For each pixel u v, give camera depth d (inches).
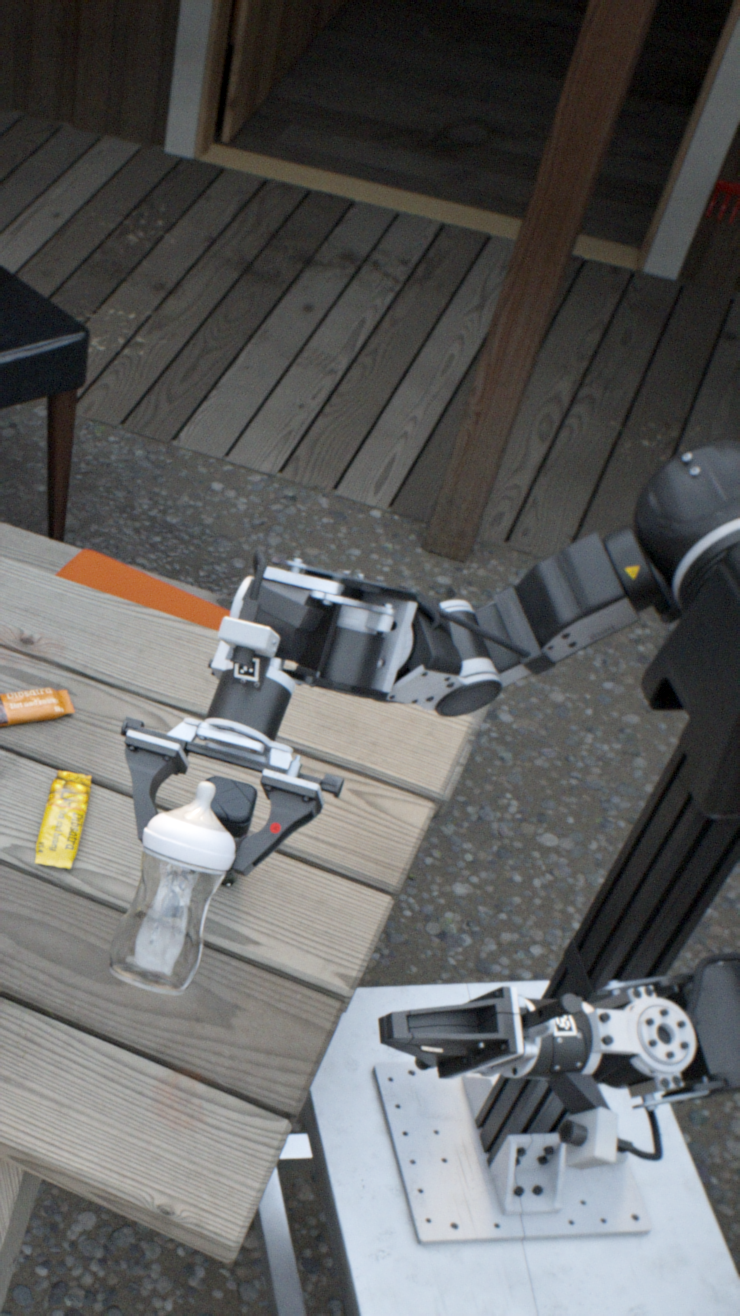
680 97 173.80
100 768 62.13
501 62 178.63
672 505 44.25
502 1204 60.98
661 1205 61.86
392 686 47.38
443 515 116.13
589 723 107.26
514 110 170.41
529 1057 38.97
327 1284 79.53
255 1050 53.50
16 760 62.29
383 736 63.78
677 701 45.75
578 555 46.42
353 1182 62.15
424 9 188.13
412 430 129.64
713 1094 41.69
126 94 159.36
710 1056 41.07
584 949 52.75
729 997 41.37
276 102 170.04
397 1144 62.89
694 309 143.75
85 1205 82.08
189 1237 49.74
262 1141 51.16
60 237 149.22
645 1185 62.43
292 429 129.24
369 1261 59.93
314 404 131.75
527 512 122.66
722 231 142.44
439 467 126.30
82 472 124.68
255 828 60.25
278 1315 72.43
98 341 137.28
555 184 95.74
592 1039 39.55
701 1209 61.80
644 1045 39.69
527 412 131.87
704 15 189.35
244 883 58.41
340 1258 61.30
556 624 46.69
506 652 48.56
